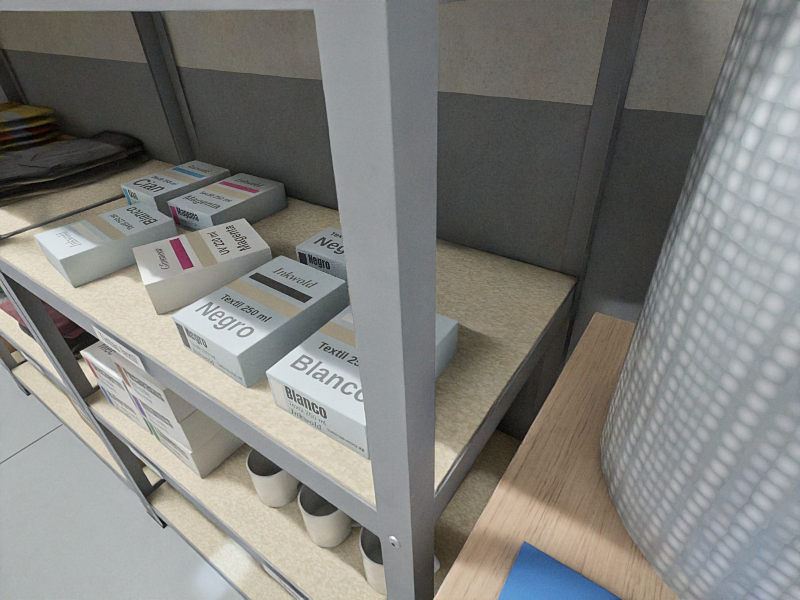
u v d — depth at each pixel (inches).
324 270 25.56
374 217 8.21
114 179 42.47
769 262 8.69
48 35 48.14
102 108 49.17
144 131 46.45
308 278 23.13
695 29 18.06
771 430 9.39
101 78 46.22
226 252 25.74
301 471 17.22
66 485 57.06
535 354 21.68
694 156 11.40
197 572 47.90
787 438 9.15
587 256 24.57
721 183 9.77
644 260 23.60
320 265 25.54
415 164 7.90
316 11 6.81
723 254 9.75
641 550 14.23
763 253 8.77
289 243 30.57
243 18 31.37
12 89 59.00
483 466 33.77
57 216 35.90
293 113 33.03
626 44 19.35
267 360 20.02
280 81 32.23
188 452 32.13
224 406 19.01
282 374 17.47
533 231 26.47
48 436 63.52
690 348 11.03
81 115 52.88
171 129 40.87
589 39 20.26
